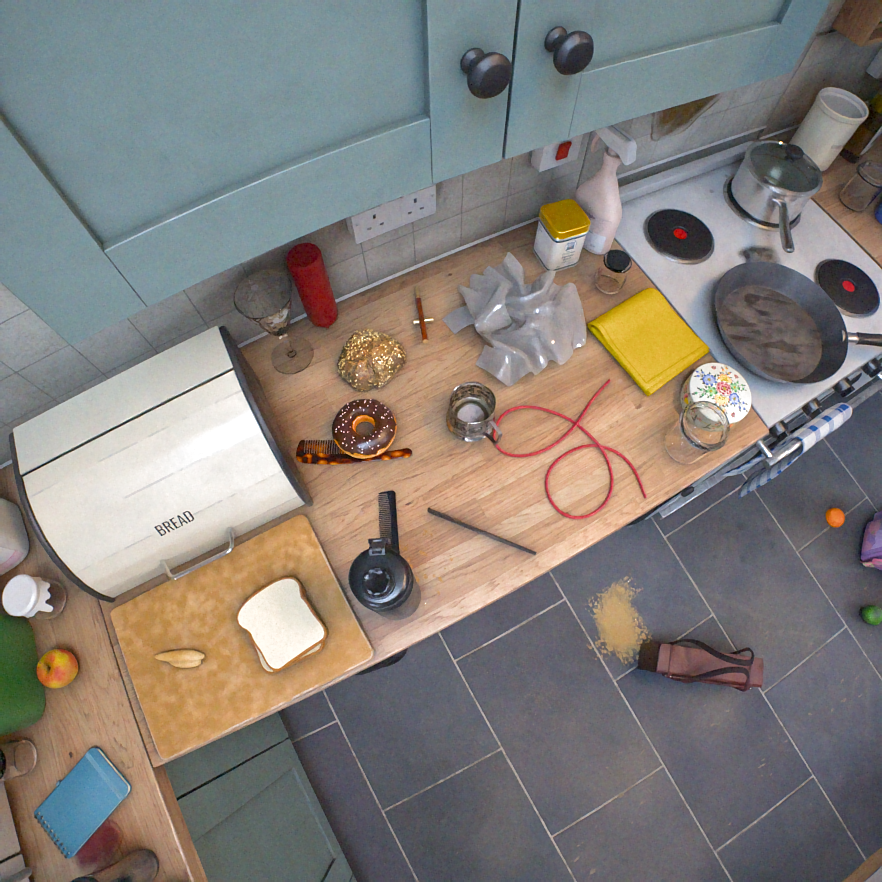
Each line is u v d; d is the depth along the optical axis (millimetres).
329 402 934
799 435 1030
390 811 1417
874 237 1079
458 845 1375
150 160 310
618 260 949
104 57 246
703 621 1612
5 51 219
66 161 281
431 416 919
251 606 753
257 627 741
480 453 891
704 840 1351
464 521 847
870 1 863
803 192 990
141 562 760
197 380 748
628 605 1640
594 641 1601
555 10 341
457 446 897
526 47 360
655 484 862
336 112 349
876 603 1599
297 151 361
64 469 703
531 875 1336
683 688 1530
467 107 387
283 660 723
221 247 392
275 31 280
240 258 412
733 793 1399
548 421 911
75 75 246
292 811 1137
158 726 707
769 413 911
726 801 1391
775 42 468
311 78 317
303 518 831
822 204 1119
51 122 259
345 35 302
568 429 905
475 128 410
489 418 854
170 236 359
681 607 1630
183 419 732
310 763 1473
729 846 1340
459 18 318
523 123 428
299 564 803
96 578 739
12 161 257
